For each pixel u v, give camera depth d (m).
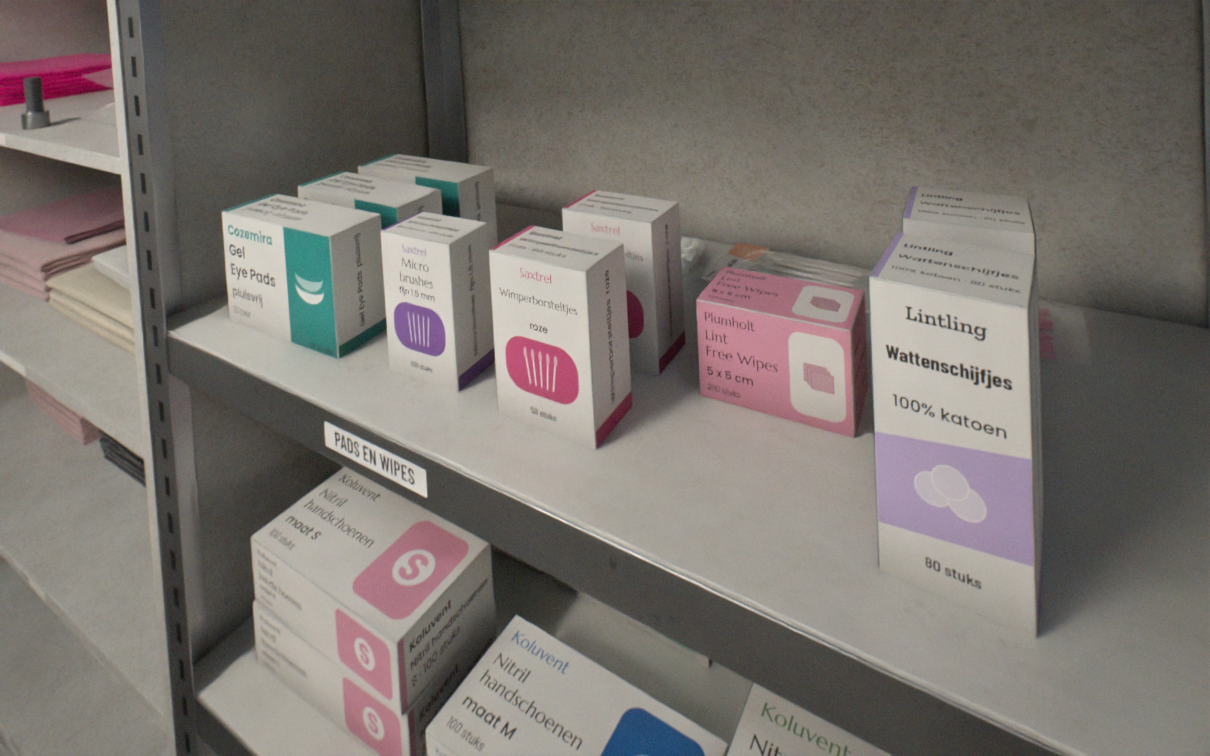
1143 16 0.604
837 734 0.511
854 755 0.497
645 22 0.873
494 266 0.520
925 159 0.706
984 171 0.678
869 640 0.337
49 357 0.917
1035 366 0.352
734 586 0.370
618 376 0.509
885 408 0.367
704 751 0.564
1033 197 0.657
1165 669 0.315
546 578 0.810
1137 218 0.615
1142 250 0.615
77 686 1.091
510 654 0.653
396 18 1.004
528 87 0.981
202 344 0.656
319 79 0.893
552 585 0.801
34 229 1.183
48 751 0.999
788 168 0.784
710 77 0.829
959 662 0.324
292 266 0.642
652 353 0.565
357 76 0.944
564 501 0.436
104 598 0.896
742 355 0.515
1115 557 0.374
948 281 0.357
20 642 1.171
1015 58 0.658
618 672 0.697
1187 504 0.406
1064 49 0.637
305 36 0.877
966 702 0.307
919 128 0.708
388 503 0.762
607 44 0.905
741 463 0.461
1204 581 0.357
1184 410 0.487
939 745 0.312
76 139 0.825
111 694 1.075
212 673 0.720
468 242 0.571
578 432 0.487
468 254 0.571
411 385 0.571
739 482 0.444
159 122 0.716
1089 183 0.633
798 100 0.773
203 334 0.675
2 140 0.895
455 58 1.047
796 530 0.404
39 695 1.080
